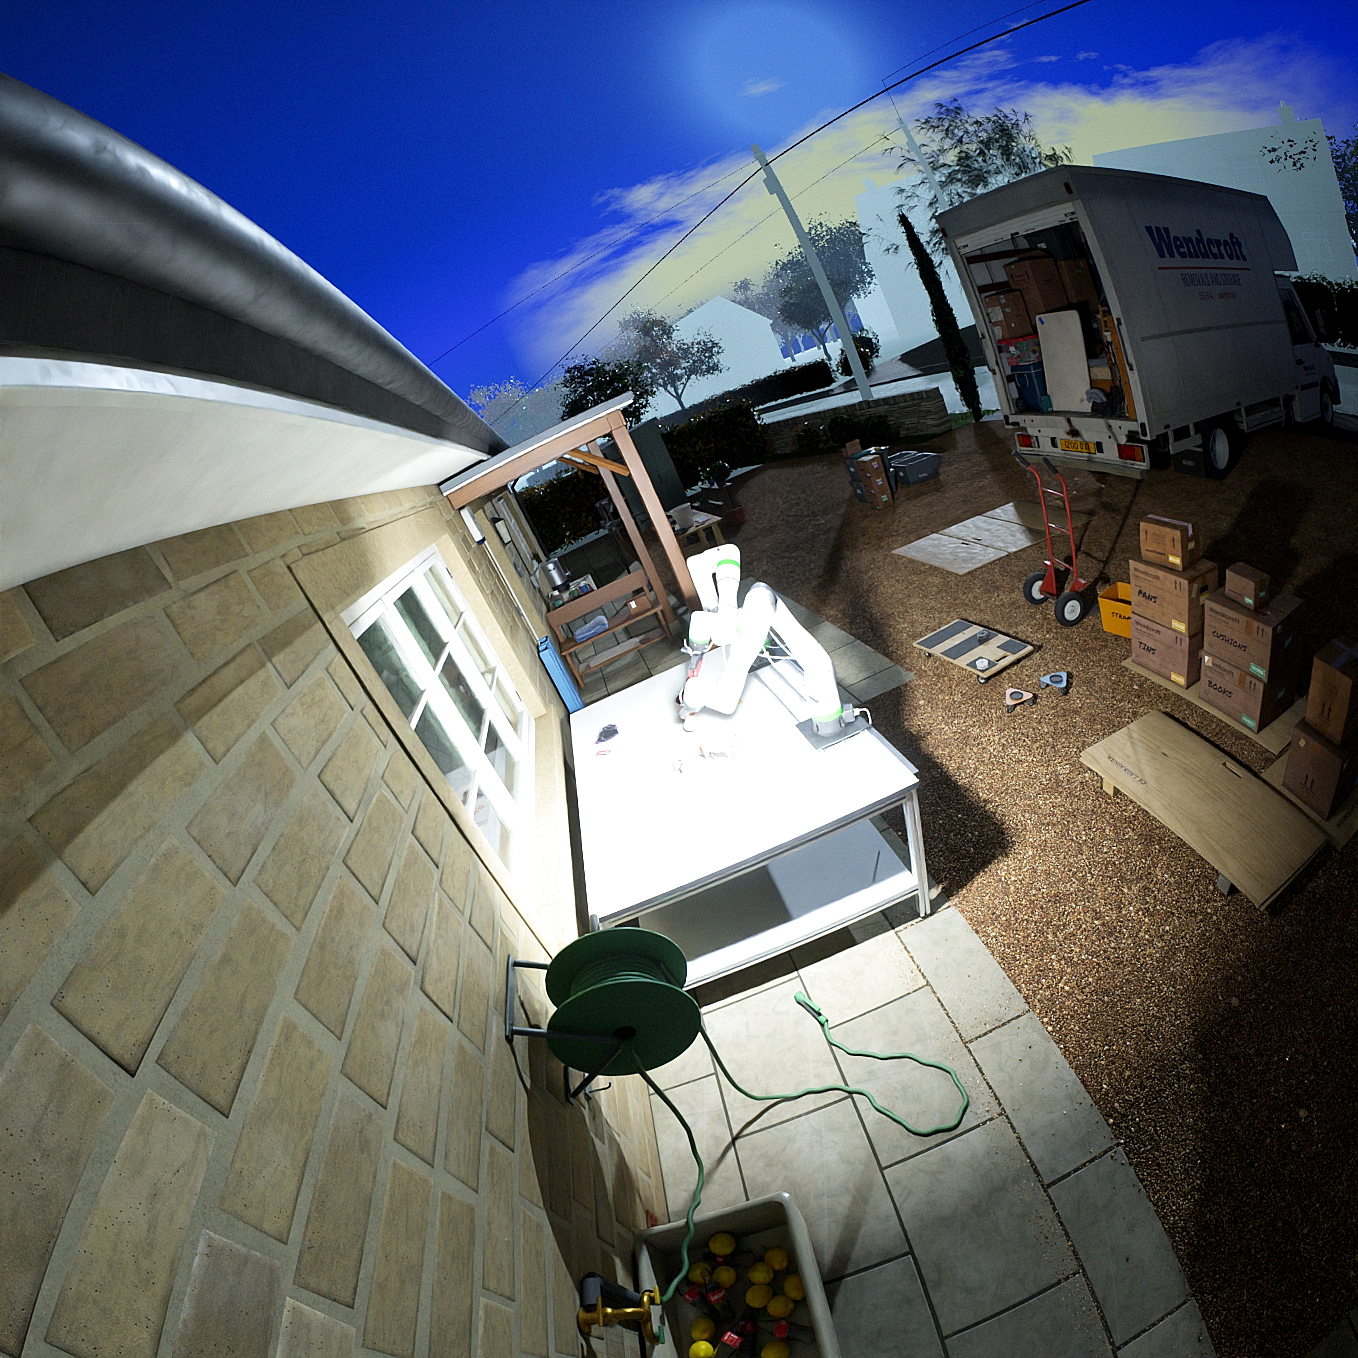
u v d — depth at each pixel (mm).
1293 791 1403
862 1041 1983
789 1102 1940
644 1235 1379
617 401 3300
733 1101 2053
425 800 1498
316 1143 676
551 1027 1382
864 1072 1882
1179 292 2387
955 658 3346
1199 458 3311
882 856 2354
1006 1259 1123
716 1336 1206
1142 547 2189
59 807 530
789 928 2315
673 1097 2188
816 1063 2012
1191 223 1886
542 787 2954
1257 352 2397
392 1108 855
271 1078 664
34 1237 297
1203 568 1893
